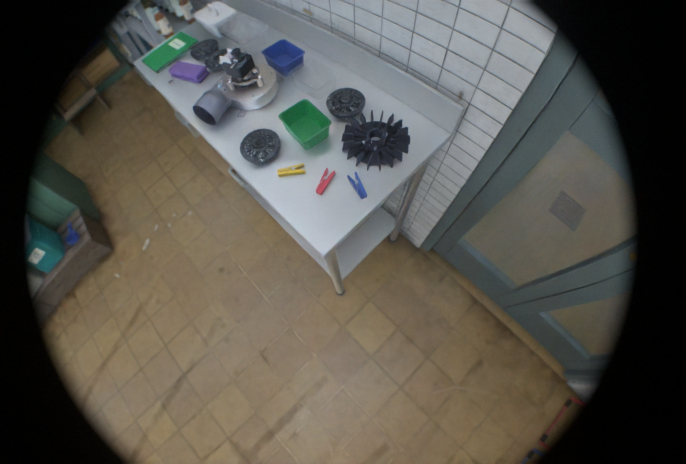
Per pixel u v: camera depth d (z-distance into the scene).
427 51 0.614
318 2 0.744
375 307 1.390
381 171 0.685
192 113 0.824
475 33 0.494
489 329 1.300
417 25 0.579
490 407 1.169
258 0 0.900
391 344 1.319
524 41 0.431
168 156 1.885
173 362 1.364
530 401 1.154
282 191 0.687
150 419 1.260
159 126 2.014
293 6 0.834
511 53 0.469
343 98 0.744
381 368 1.283
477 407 1.176
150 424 1.250
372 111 0.718
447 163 0.849
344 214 0.649
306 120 0.766
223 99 0.752
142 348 1.402
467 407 1.181
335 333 1.360
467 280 1.399
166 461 1.176
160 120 2.039
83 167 1.954
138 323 1.456
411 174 0.687
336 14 0.732
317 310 1.409
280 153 0.732
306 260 1.513
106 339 1.433
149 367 1.361
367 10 0.647
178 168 1.834
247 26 0.985
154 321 1.454
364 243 1.288
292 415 1.236
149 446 1.206
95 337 1.441
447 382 1.232
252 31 0.967
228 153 0.748
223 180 1.760
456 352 1.277
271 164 0.721
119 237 1.675
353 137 0.708
